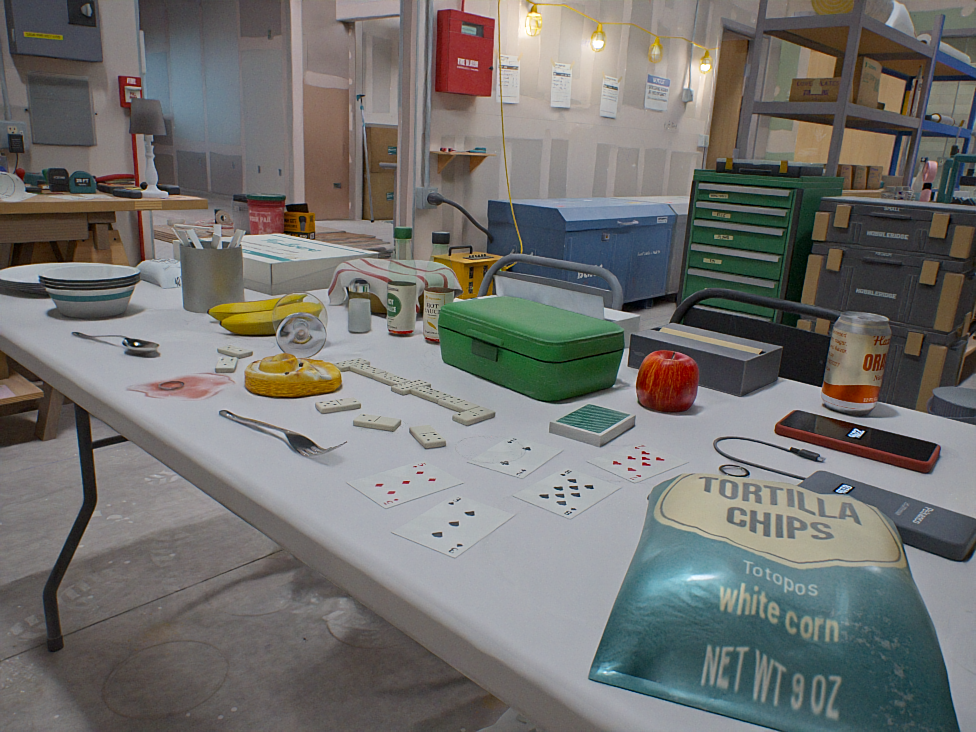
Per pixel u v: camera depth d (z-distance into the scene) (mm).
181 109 12978
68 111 2979
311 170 9269
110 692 1437
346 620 1689
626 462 761
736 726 417
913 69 4840
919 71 4179
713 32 6378
